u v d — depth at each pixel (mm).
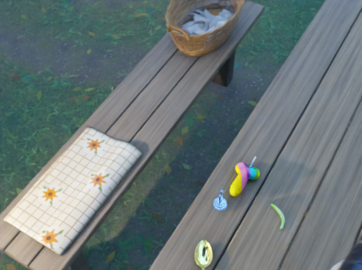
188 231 1147
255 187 1221
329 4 1672
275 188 1218
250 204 1204
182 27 2004
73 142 1676
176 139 2232
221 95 2392
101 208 1520
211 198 1202
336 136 1319
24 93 2415
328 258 1104
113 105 1783
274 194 1208
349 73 1466
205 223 1160
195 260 1092
